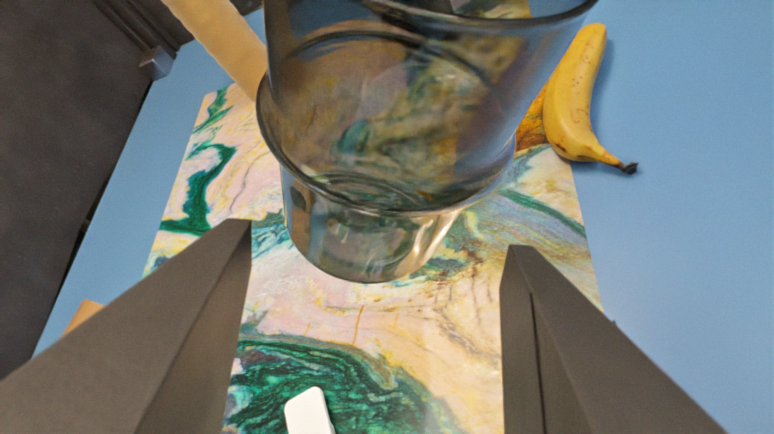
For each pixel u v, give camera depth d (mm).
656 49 420
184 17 557
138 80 855
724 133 354
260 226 527
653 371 71
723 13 409
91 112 743
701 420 64
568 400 68
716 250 315
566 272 351
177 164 678
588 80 397
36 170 664
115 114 785
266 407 403
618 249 344
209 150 657
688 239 327
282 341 432
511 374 93
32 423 54
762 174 327
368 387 372
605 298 330
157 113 793
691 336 296
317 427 360
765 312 286
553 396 73
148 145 747
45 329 609
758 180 326
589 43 411
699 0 427
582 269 347
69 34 749
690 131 367
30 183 655
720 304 298
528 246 102
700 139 360
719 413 270
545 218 381
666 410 65
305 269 465
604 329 79
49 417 55
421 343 372
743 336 284
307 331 426
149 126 780
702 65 392
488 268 380
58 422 54
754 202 320
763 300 289
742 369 276
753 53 377
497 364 338
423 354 366
